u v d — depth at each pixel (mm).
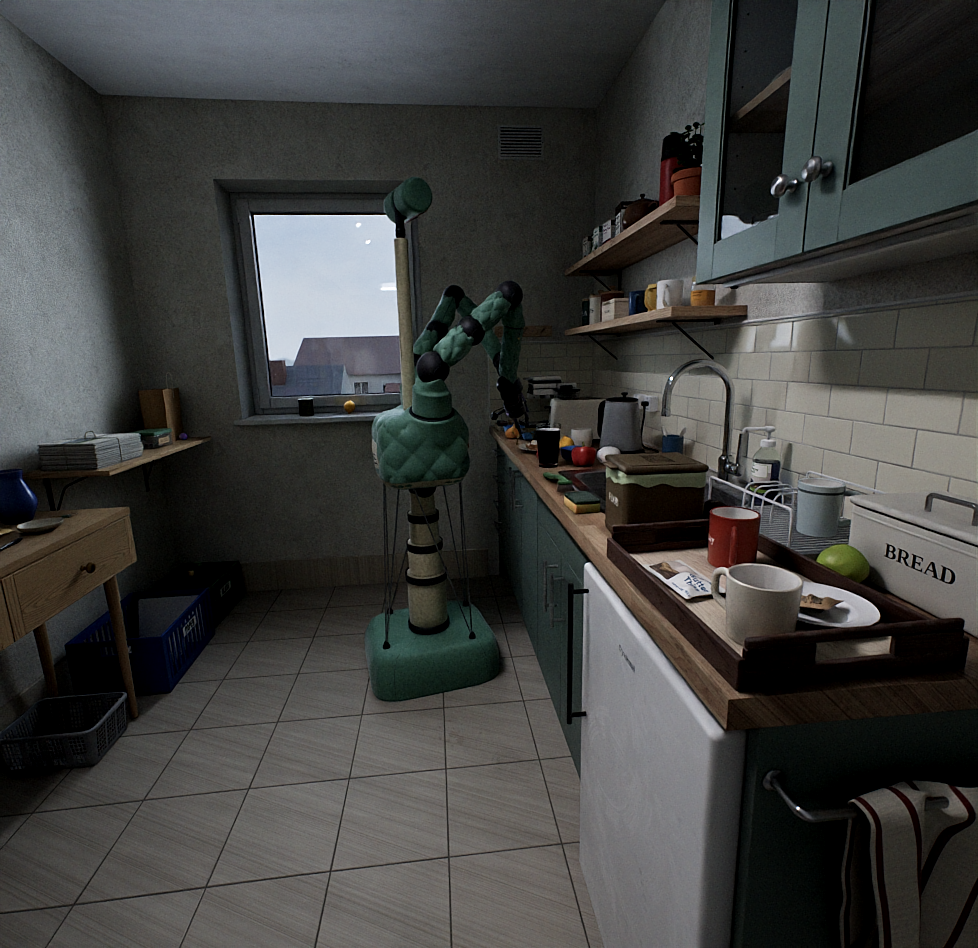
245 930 1212
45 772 1706
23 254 1956
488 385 2923
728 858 648
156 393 2526
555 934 1182
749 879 628
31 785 1655
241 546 2977
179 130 2541
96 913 1263
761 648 581
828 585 811
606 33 2091
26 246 1972
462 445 1946
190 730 1878
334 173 2644
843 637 590
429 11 1935
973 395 877
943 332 923
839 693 587
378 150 2643
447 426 1887
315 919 1229
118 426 2470
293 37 2071
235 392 2807
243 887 1310
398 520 3039
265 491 2929
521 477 2176
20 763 1691
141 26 1999
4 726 1760
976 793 564
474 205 2740
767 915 642
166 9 1907
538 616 1929
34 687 1889
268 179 2621
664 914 780
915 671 612
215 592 2763
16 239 1928
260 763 1712
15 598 1350
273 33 2045
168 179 2577
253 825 1482
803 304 1273
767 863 626
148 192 2579
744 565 706
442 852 1383
